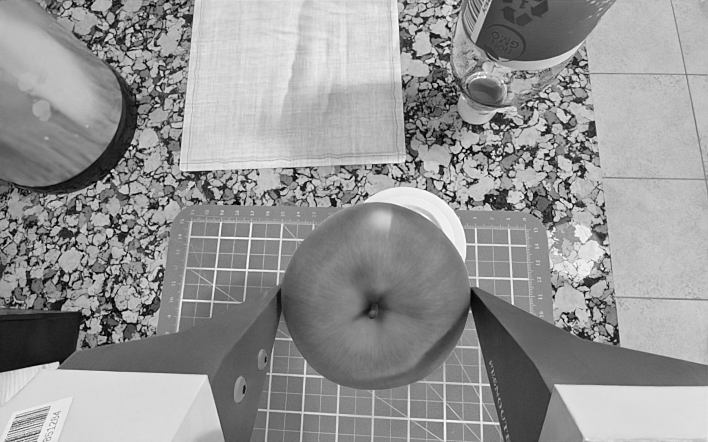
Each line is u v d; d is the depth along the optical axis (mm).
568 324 260
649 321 1096
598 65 1284
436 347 112
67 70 245
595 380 72
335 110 306
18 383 238
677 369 74
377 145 297
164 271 287
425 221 123
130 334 278
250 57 322
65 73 244
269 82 316
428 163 292
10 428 63
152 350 85
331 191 292
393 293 112
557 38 170
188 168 303
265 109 311
